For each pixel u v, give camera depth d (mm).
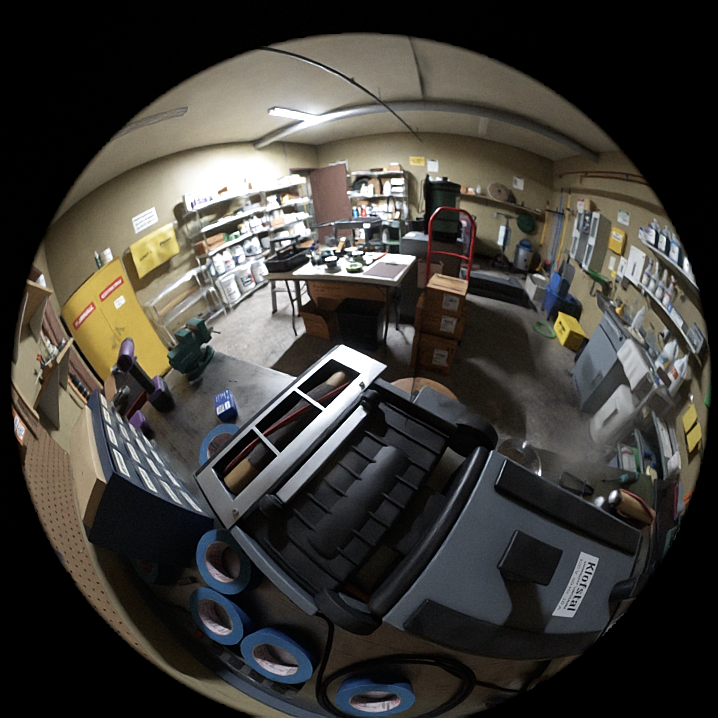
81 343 788
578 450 85
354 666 125
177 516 233
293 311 2035
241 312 2776
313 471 269
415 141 2393
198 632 108
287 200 2825
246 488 246
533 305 2471
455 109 845
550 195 1958
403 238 1577
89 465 108
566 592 85
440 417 304
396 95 854
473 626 103
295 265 1605
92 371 1032
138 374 409
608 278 1088
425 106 946
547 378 1567
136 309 1400
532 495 195
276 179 2732
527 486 205
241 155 1804
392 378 1712
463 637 95
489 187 2536
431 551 184
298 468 284
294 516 239
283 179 2493
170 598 159
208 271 2161
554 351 1800
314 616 206
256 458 285
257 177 2244
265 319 2526
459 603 133
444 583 155
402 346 1958
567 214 1541
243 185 2065
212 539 251
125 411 522
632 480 194
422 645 152
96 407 208
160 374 1925
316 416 340
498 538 177
